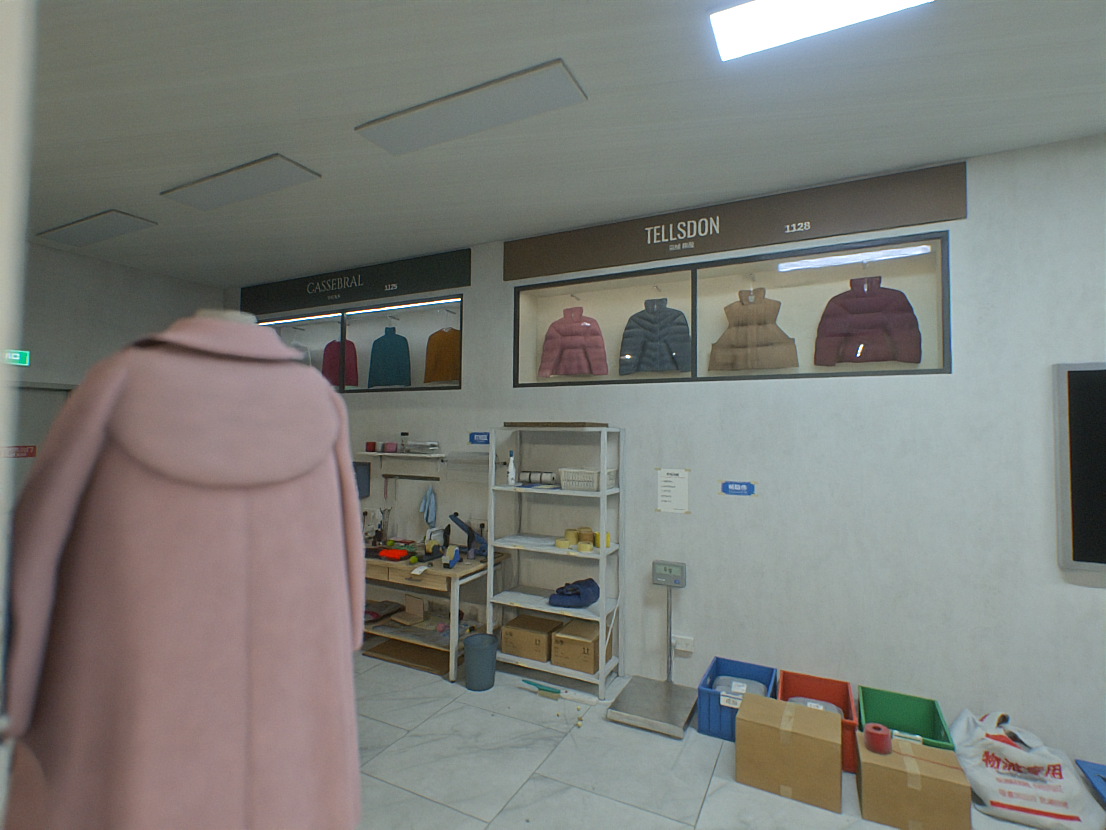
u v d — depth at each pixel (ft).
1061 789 7.837
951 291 10.098
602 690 11.403
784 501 11.233
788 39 7.013
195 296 19.262
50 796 2.603
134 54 7.542
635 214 12.867
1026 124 8.994
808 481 11.047
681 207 12.441
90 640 2.711
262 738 3.081
